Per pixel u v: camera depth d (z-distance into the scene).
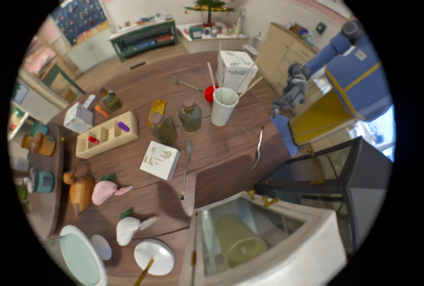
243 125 0.347
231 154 0.310
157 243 0.195
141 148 0.311
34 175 0.109
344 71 0.258
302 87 0.273
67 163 0.269
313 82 0.824
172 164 0.248
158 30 2.040
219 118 0.297
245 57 0.307
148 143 0.318
